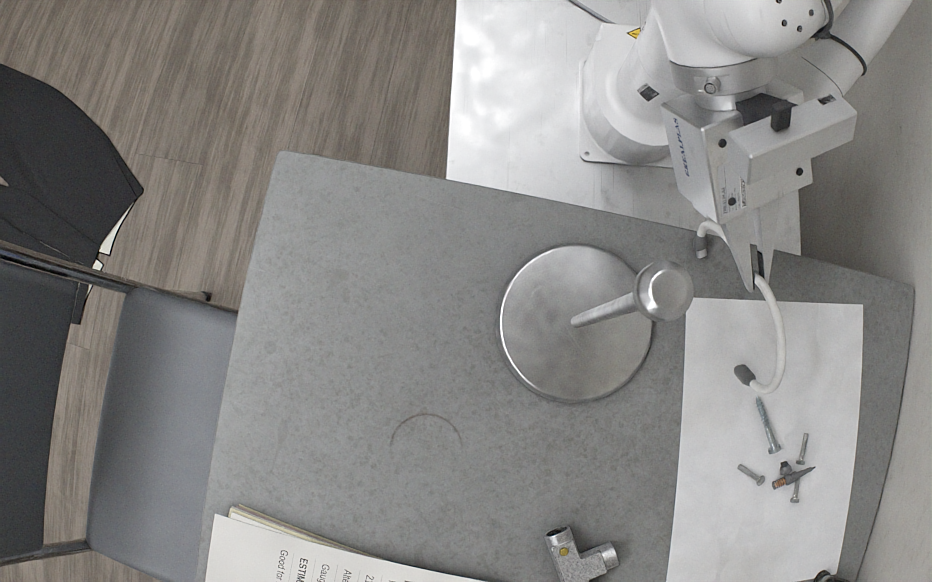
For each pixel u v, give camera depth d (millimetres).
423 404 619
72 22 1468
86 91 1440
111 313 1370
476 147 768
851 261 826
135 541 827
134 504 834
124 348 864
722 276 635
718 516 603
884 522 594
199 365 861
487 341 627
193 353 863
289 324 629
